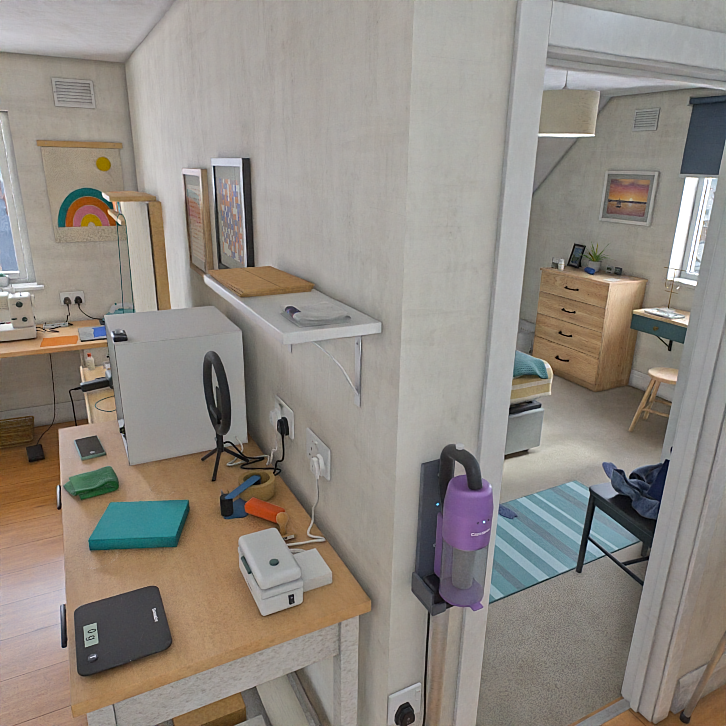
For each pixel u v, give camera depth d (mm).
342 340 1297
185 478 1777
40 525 3047
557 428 4312
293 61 1330
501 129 1029
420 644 1342
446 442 1191
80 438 2017
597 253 5344
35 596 2554
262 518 1586
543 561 2842
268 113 1521
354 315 1160
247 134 1701
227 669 1206
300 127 1345
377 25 991
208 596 1298
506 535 3037
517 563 2824
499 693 2132
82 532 1511
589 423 4409
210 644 1169
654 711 2018
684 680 2037
